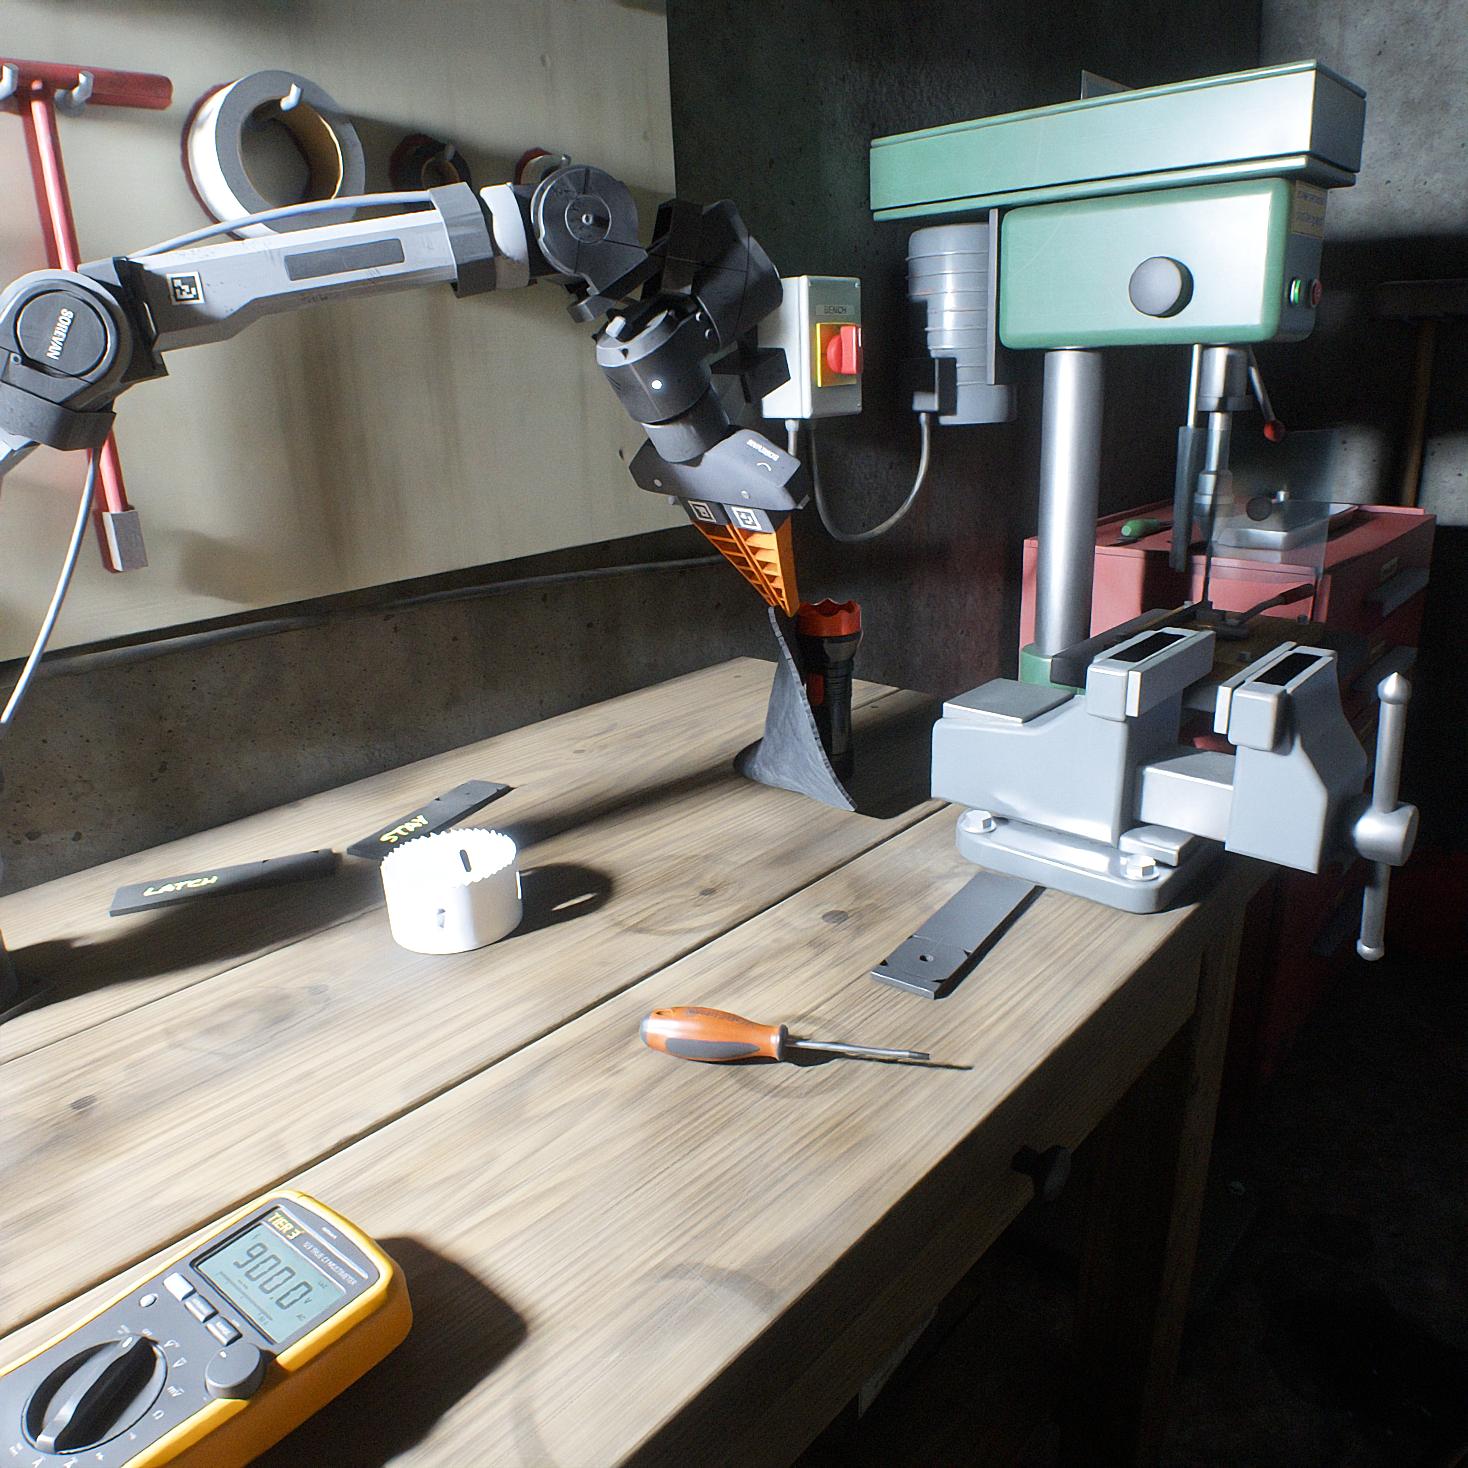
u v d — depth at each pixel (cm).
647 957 64.4
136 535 74.0
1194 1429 124.8
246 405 80.0
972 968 61.5
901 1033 55.9
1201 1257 143.6
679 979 61.8
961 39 138.4
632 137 101.0
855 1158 47.2
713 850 78.2
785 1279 41.0
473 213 56.9
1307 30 203.7
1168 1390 107.0
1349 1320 137.6
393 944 67.0
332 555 87.5
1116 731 67.7
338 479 86.6
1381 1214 154.8
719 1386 37.1
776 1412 48.8
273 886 75.3
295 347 81.8
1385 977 213.8
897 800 85.4
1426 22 190.1
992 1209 62.7
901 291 139.2
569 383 101.4
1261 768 62.1
